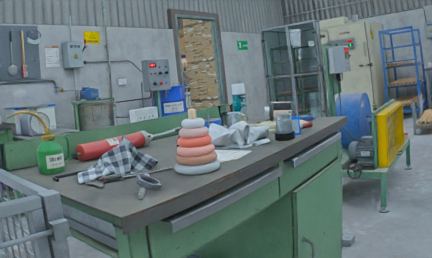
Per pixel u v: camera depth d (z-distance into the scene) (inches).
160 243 26.89
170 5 214.25
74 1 168.29
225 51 241.18
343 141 110.91
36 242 19.96
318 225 46.56
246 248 47.53
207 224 30.95
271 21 299.30
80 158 44.22
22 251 84.08
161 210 26.02
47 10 157.83
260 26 283.35
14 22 147.00
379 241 67.46
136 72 185.85
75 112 143.17
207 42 251.10
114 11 184.36
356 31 219.35
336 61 91.63
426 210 75.65
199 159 33.18
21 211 19.57
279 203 43.92
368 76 214.11
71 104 145.07
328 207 49.48
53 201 21.05
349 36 223.03
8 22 144.21
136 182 32.48
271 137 47.65
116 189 30.60
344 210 89.60
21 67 142.41
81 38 165.42
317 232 46.21
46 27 153.45
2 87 136.35
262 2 290.85
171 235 27.81
